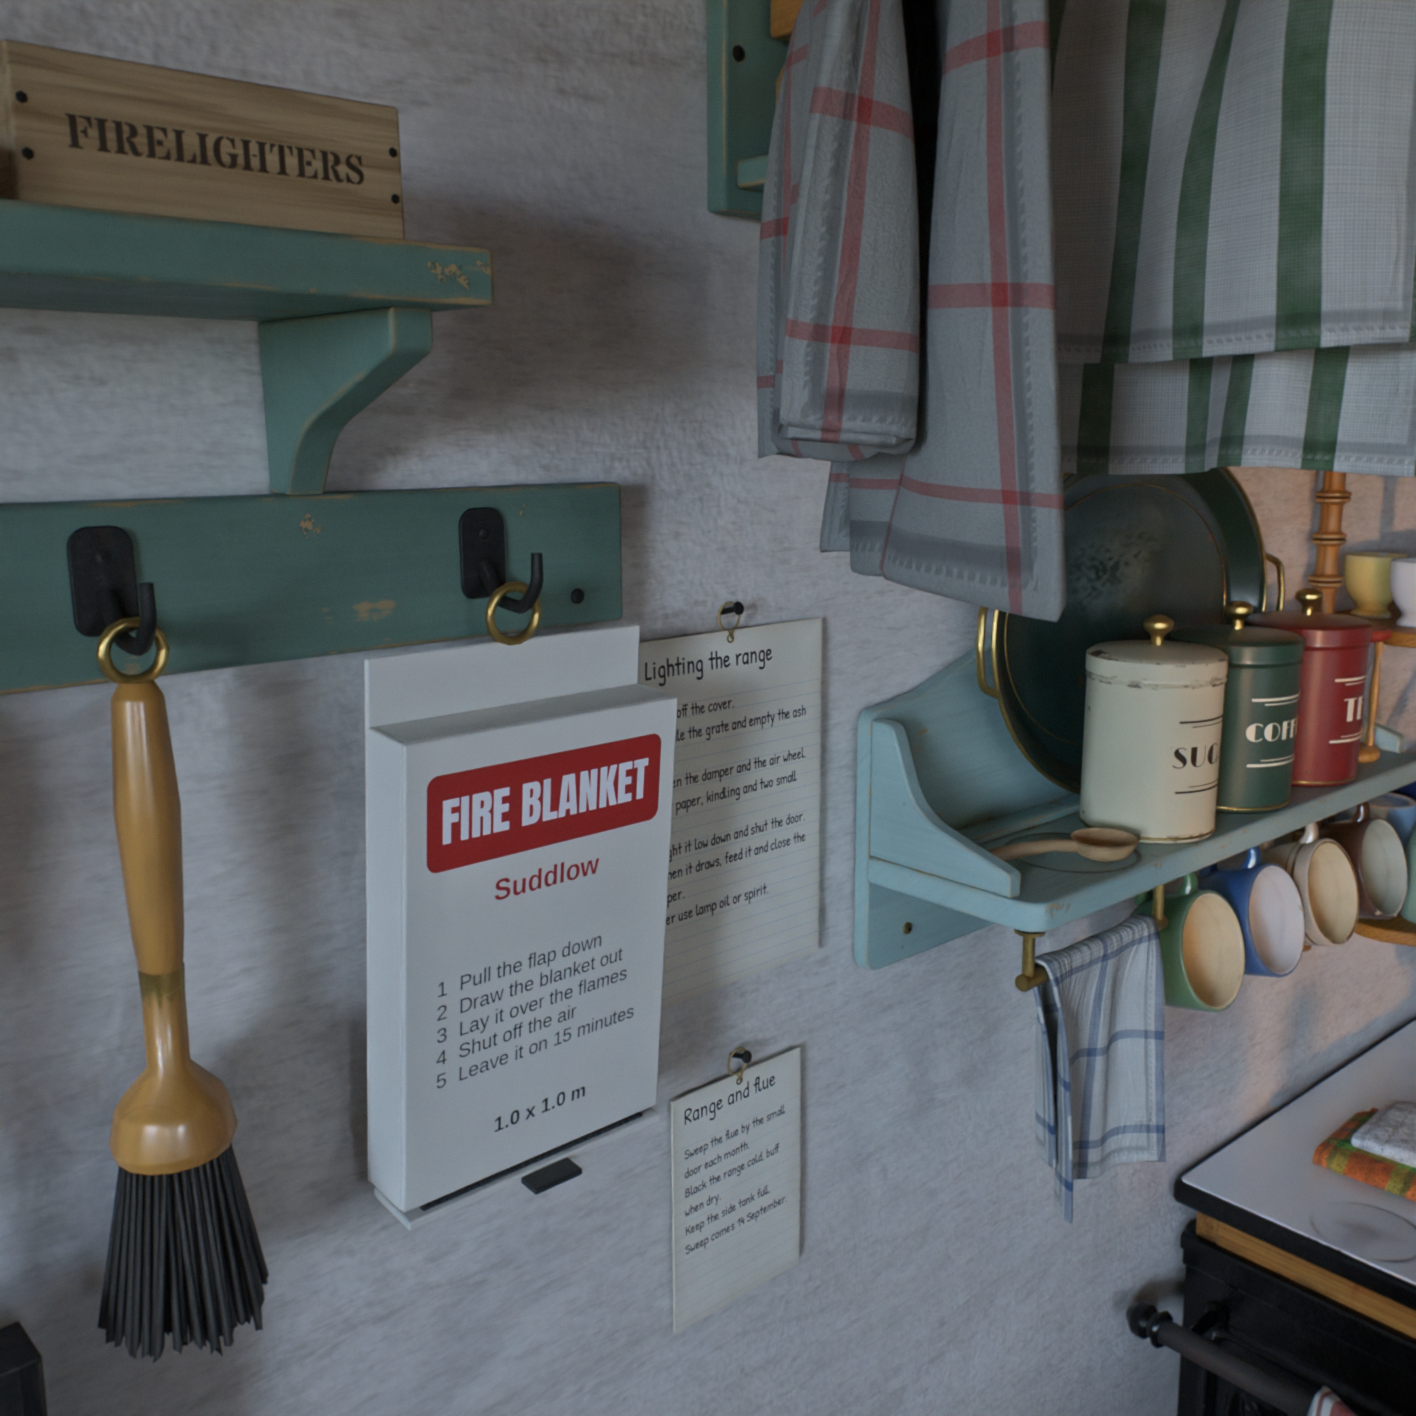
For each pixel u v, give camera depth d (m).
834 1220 0.926
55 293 0.451
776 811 0.819
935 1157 0.995
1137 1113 0.890
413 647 0.649
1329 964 1.405
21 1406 0.540
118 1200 0.551
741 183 0.711
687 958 0.788
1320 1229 1.158
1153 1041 0.881
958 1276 1.036
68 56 0.408
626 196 0.693
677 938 0.780
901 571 0.472
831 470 0.633
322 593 0.595
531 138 0.652
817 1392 0.940
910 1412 1.018
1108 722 0.896
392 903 0.598
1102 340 0.577
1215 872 1.061
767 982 0.848
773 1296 0.895
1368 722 1.122
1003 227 0.419
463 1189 0.652
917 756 0.890
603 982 0.680
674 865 0.770
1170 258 0.531
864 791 0.866
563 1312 0.774
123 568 0.536
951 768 0.916
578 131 0.668
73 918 0.563
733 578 0.780
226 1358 0.640
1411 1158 1.217
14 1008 0.553
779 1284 0.897
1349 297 0.481
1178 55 0.531
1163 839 0.891
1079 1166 0.877
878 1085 0.938
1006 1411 1.111
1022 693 0.952
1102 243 0.570
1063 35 0.559
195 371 0.564
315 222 0.464
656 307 0.715
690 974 0.791
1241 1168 1.249
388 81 0.601
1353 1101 1.371
